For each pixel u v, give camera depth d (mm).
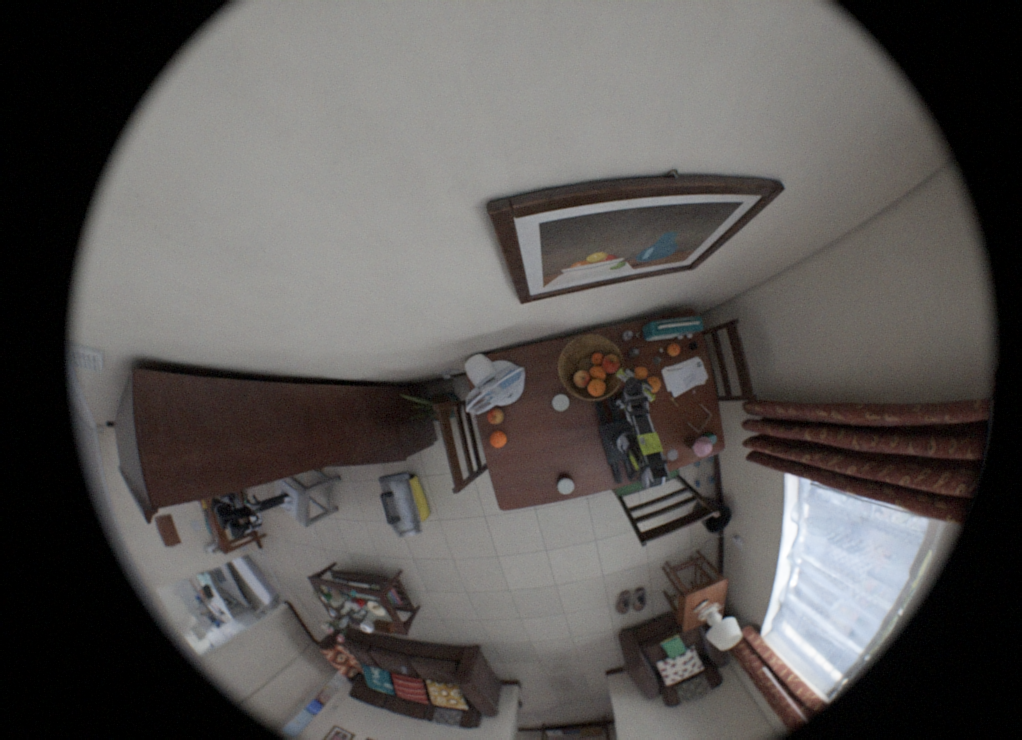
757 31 64
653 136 231
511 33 107
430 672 1281
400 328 703
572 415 1255
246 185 139
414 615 1642
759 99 148
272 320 410
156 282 130
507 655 1672
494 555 1867
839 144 162
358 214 259
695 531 1781
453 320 754
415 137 187
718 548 1729
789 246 619
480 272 505
